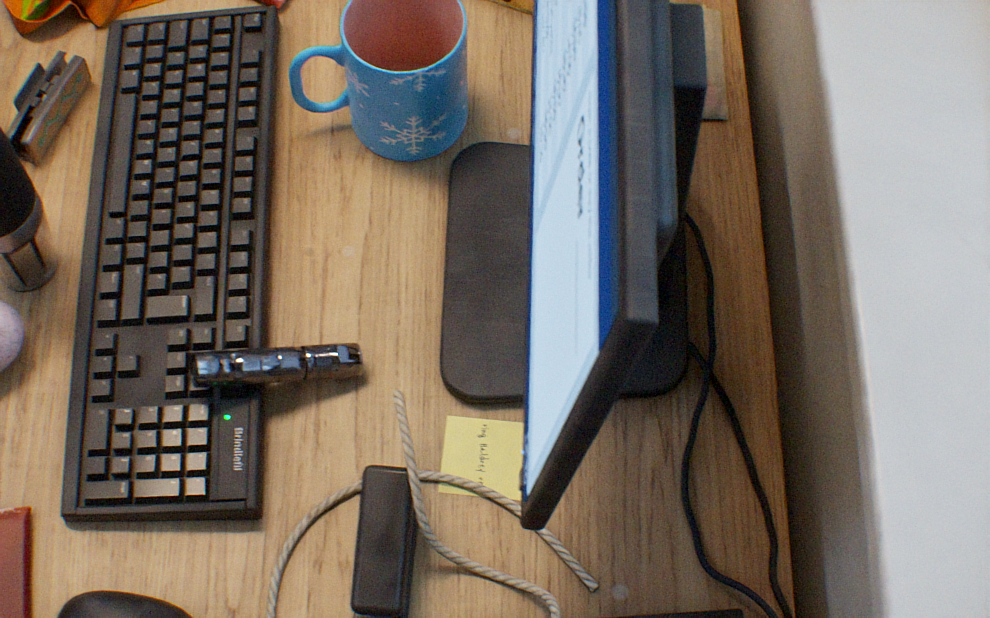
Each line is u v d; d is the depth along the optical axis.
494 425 1.102
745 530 1.068
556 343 0.855
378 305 1.145
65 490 1.057
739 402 1.113
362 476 1.018
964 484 0.819
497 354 1.113
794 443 1.197
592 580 1.044
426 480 1.083
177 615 1.008
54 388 1.110
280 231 1.173
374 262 1.162
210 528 1.063
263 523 1.066
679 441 1.099
